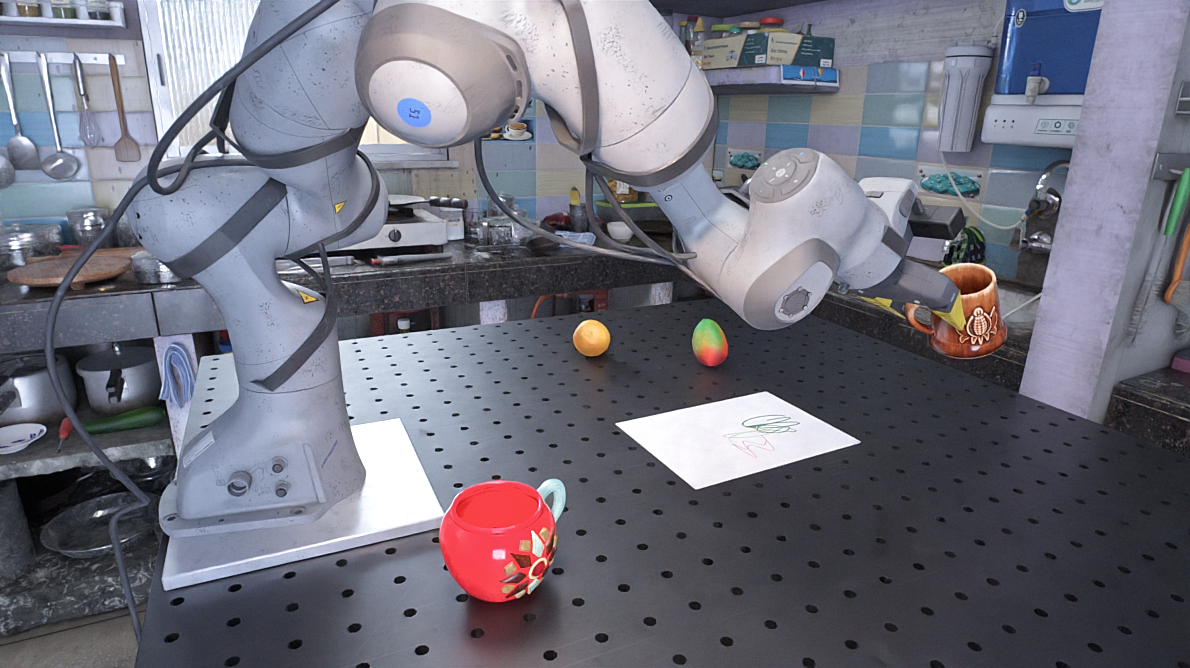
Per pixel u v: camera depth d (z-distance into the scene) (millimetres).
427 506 768
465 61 435
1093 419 1125
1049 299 1144
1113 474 900
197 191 618
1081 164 1071
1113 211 1038
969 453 953
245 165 650
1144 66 975
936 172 1996
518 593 623
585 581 674
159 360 1617
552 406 1078
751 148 2720
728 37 2304
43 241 1790
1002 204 1830
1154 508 819
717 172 2933
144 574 1740
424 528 745
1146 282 1051
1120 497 843
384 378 1174
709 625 618
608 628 612
